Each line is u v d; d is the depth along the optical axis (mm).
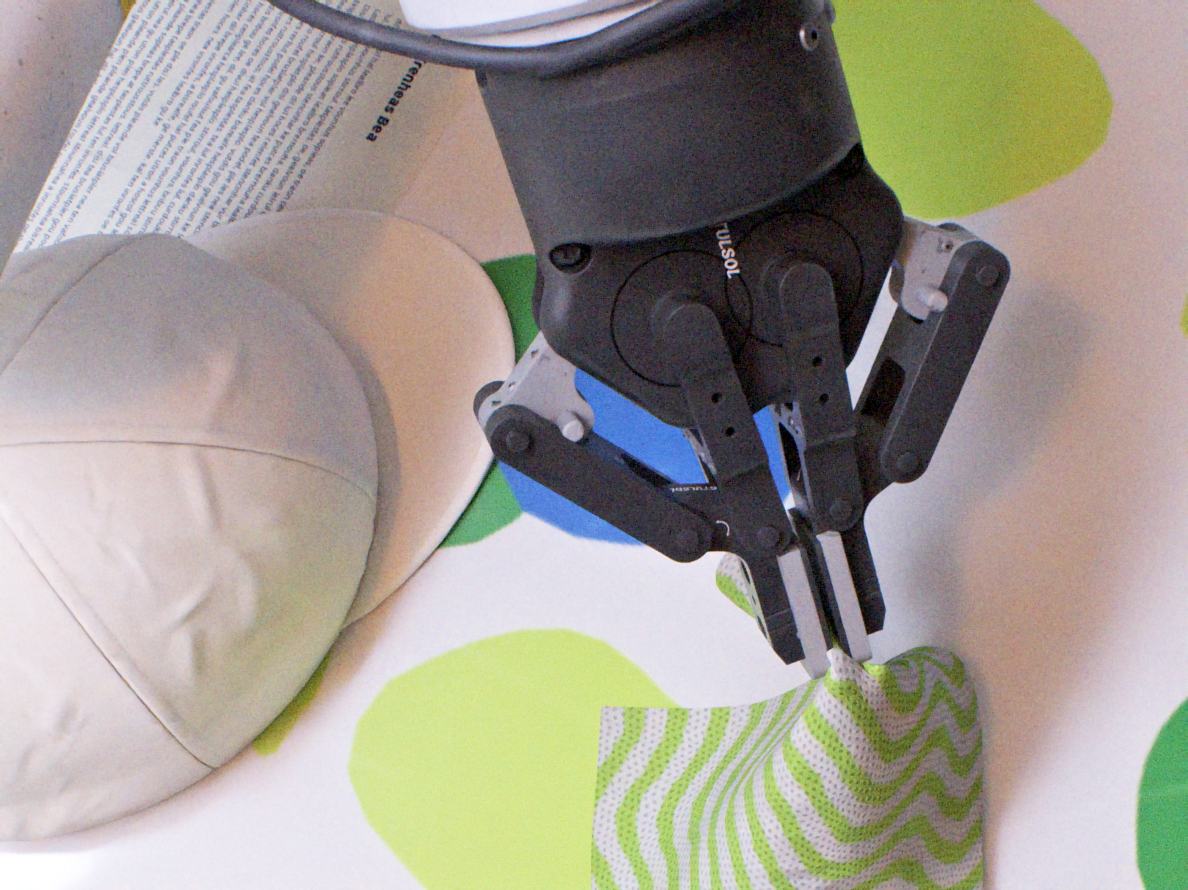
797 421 433
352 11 618
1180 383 605
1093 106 615
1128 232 610
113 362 497
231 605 526
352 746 595
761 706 583
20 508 485
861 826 514
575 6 346
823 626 464
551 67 357
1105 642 597
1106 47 617
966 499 602
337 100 615
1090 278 609
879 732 491
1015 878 590
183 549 508
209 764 575
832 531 455
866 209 411
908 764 516
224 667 537
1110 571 599
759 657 597
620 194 378
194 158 613
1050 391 605
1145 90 615
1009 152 613
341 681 597
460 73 615
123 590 501
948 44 617
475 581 599
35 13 367
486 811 593
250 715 563
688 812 579
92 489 490
